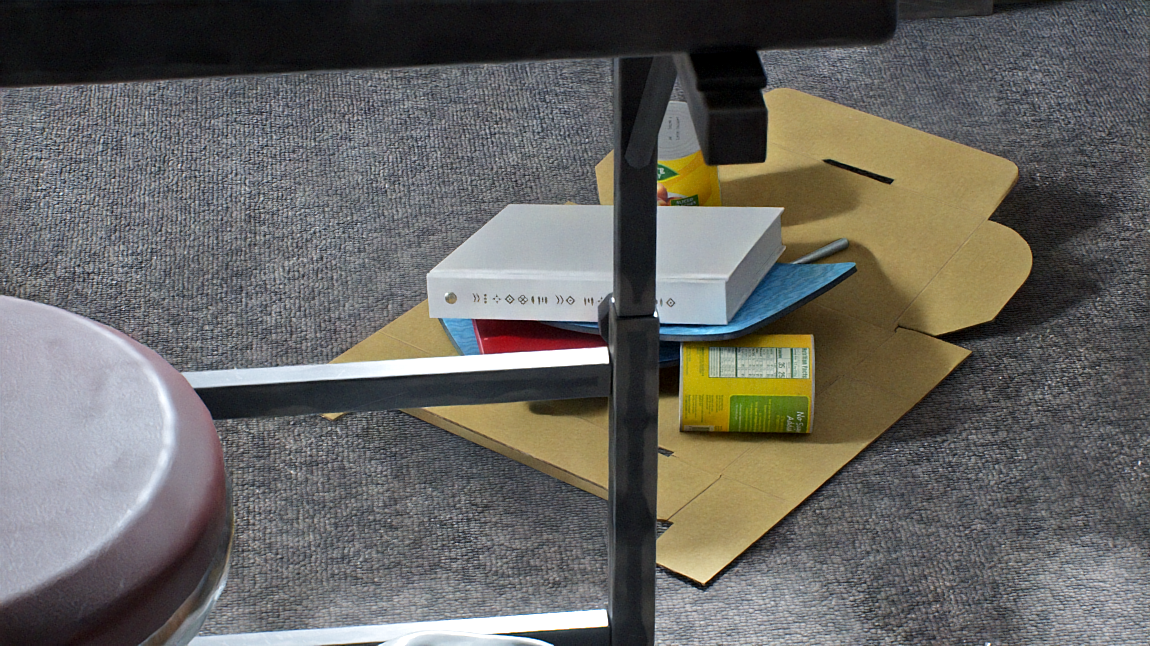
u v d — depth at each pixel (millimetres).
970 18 2785
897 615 1971
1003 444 2151
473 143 2565
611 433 1538
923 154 2437
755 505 2078
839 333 2280
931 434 2163
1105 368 2242
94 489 1243
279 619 1969
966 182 2404
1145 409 2191
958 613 1973
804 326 2290
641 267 1476
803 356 2120
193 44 1071
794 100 2516
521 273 2173
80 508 1231
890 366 2237
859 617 1969
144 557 1217
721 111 1089
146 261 2387
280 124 2598
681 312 2136
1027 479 2111
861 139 2465
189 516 1247
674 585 2001
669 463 2126
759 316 2148
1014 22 2777
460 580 2007
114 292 2344
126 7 1061
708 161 1099
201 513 1254
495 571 2016
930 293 2308
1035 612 1974
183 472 1264
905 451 2143
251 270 2373
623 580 1583
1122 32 2757
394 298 2334
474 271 2185
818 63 2701
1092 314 2311
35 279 2362
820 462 2125
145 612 1213
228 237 2421
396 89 2657
